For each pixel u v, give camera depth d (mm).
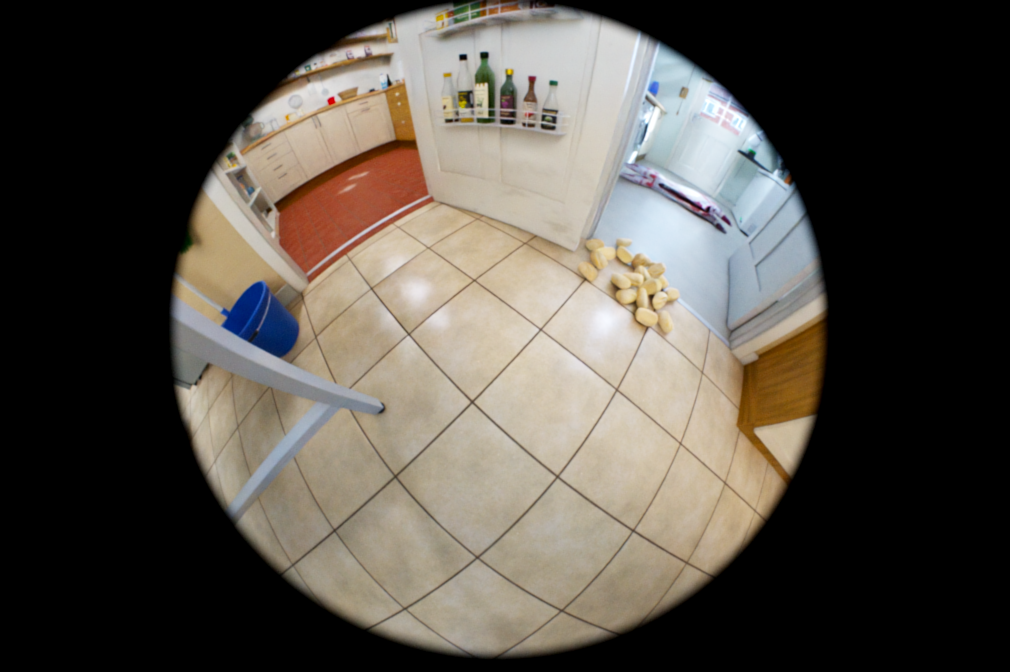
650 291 723
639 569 286
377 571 294
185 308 72
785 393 296
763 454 370
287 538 276
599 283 794
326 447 471
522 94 431
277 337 545
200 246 265
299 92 819
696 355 629
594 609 233
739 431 455
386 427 523
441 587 292
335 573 258
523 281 789
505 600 275
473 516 413
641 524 366
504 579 314
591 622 205
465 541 374
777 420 285
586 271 778
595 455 488
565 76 325
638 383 588
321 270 861
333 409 358
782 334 373
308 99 968
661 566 274
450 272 814
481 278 796
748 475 355
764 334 449
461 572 324
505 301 742
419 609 240
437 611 243
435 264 839
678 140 1672
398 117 1601
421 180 1346
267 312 483
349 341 659
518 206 851
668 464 448
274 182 1198
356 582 258
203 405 428
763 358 472
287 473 400
